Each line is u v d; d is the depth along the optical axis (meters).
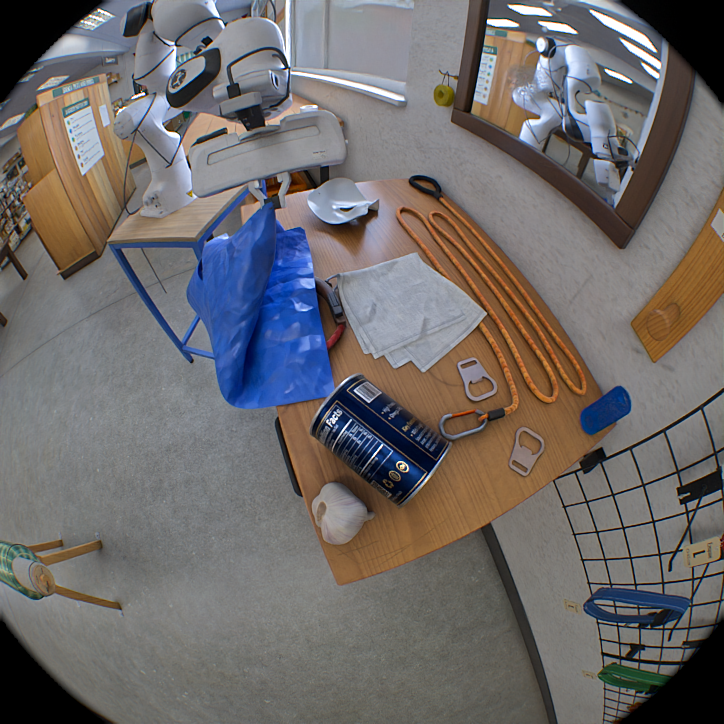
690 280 0.170
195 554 0.856
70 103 0.608
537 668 0.530
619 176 0.220
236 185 0.317
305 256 0.465
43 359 1.223
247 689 0.531
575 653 0.361
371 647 0.714
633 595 0.162
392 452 0.258
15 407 0.995
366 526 0.295
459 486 0.319
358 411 0.274
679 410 0.228
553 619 0.519
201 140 0.261
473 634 0.725
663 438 0.260
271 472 1.063
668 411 0.250
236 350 0.357
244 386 0.394
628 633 0.203
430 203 0.613
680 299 0.194
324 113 0.254
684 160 0.104
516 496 0.310
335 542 0.244
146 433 1.088
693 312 0.177
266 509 0.989
